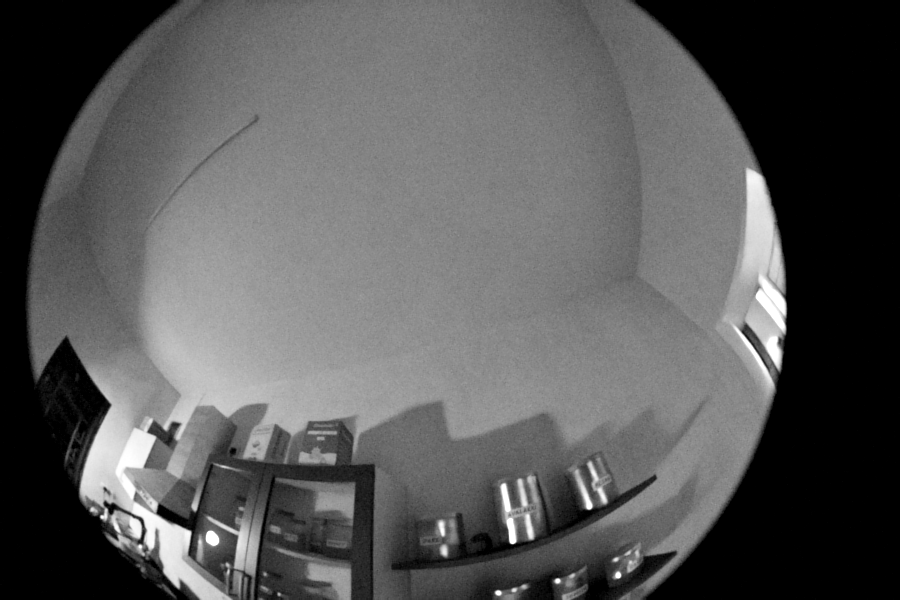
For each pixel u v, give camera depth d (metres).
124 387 1.048
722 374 0.316
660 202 0.740
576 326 1.114
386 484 0.609
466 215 1.019
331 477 0.574
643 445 0.460
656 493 0.267
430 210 1.006
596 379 0.815
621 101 0.576
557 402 0.828
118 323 1.158
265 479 0.587
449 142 0.843
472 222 1.037
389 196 0.967
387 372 1.350
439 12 0.453
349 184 0.929
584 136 0.763
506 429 0.831
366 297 1.228
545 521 0.366
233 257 1.062
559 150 0.826
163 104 0.457
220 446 1.034
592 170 0.858
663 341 0.726
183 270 1.065
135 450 0.714
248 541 0.359
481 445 0.814
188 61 0.344
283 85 0.637
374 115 0.771
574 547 0.312
